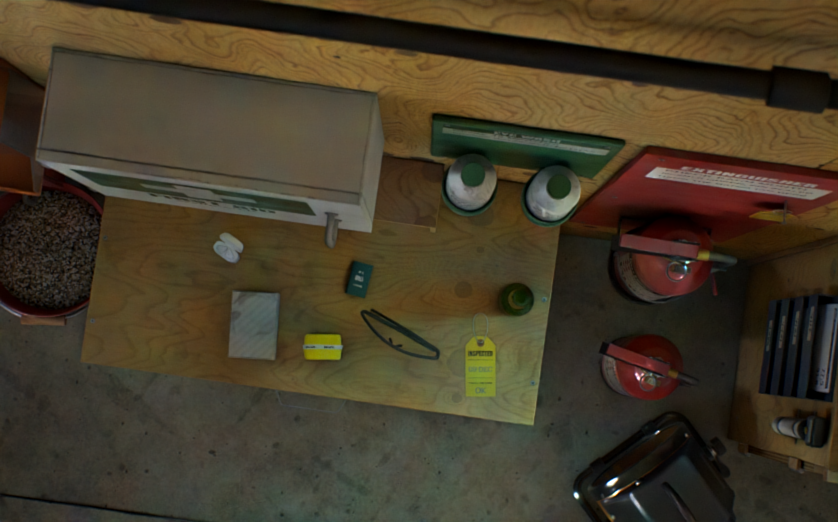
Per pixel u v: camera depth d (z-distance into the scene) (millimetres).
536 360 2704
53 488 3605
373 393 2700
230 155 1979
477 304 2709
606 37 1480
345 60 1792
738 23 1352
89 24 1797
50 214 3424
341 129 1981
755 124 1834
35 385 3618
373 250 2714
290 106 1982
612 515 3403
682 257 2635
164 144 1979
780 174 2115
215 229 2716
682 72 1377
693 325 3627
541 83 1763
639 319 3627
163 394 3617
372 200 2293
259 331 2646
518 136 2114
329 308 2708
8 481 3606
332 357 2600
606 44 1510
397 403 2700
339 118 1981
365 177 1989
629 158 2254
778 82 1371
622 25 1421
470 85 1839
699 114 1819
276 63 1877
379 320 2667
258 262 2713
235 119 1981
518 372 2703
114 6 1387
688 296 3630
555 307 3629
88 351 2704
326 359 2601
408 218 2608
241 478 3607
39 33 1906
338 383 2701
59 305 3423
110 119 1981
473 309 2708
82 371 3620
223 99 1983
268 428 3613
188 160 1978
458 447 3611
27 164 2440
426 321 2707
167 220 2716
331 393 2700
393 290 2710
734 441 3612
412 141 2399
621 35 1462
